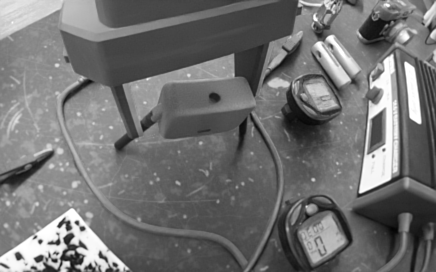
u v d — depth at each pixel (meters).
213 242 0.127
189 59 0.102
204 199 0.152
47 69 0.187
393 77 0.244
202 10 0.098
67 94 0.175
